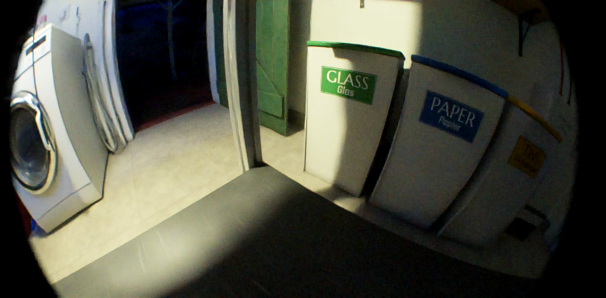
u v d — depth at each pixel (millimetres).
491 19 188
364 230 235
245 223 246
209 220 241
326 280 166
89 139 415
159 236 188
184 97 1726
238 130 343
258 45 827
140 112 1371
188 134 962
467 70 375
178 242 190
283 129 943
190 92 1977
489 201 224
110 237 267
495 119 186
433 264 150
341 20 651
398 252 188
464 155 274
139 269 121
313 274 175
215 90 1466
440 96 283
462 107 249
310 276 173
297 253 205
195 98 1658
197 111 1324
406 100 350
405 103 354
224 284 150
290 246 215
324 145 585
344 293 146
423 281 131
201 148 832
